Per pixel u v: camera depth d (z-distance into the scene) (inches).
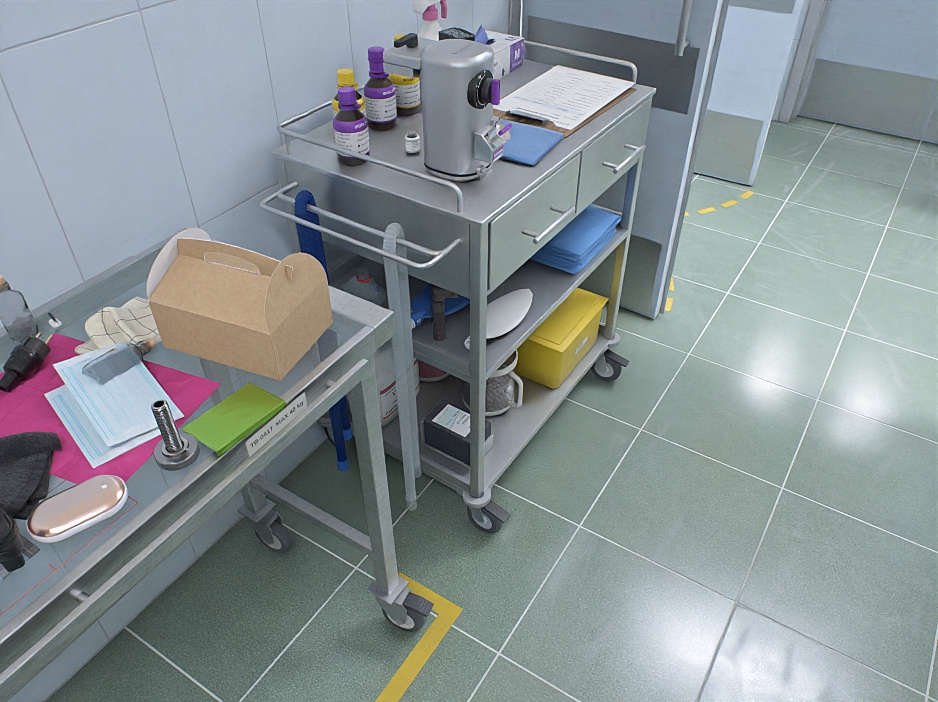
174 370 40.49
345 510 75.12
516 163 56.39
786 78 144.72
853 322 98.76
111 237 50.72
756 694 60.67
